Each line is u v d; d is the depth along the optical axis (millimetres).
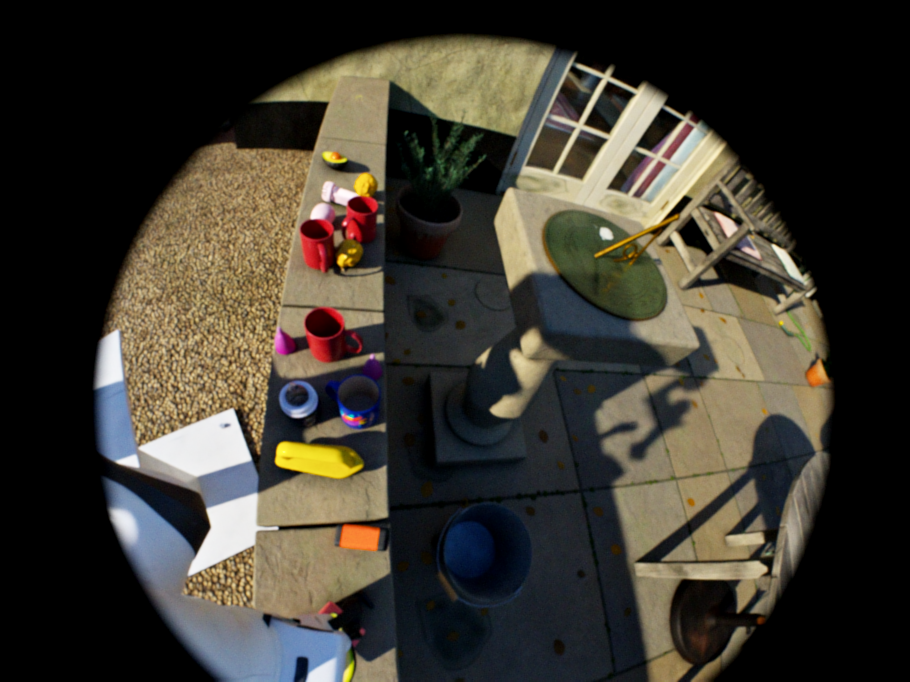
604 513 1384
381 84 1323
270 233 1364
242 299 1206
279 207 1436
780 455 1911
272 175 1510
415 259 1655
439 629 1045
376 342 774
